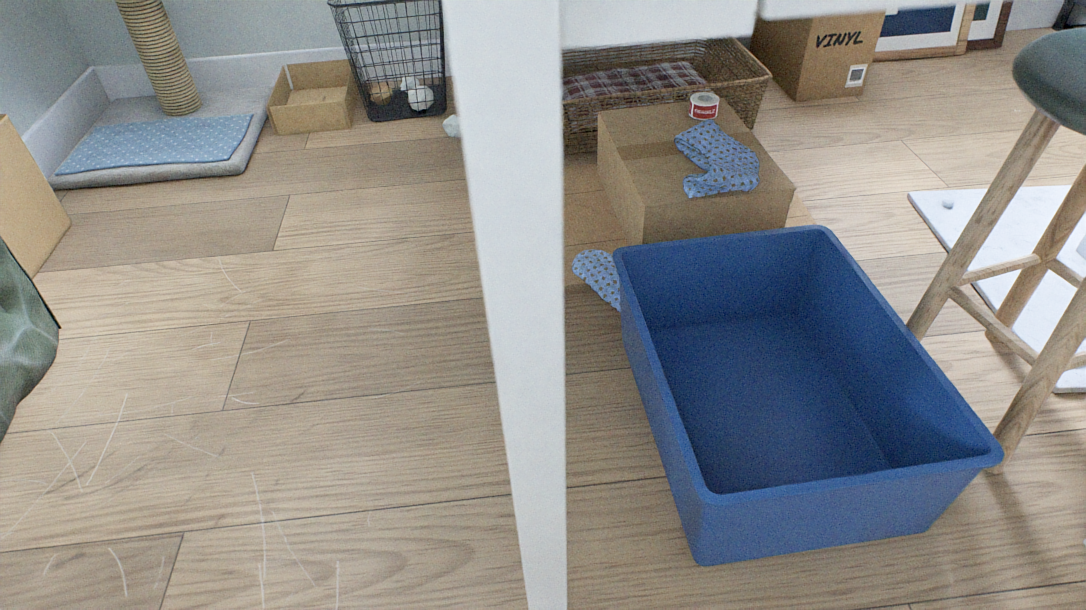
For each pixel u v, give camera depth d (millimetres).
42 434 952
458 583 768
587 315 1090
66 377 1032
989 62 1734
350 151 1519
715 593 748
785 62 1629
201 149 1483
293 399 982
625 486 853
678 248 957
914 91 1630
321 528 826
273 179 1442
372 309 1121
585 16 297
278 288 1171
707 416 925
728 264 987
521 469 504
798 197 1303
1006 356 990
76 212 1376
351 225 1304
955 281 850
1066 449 868
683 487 761
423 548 802
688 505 750
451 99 1696
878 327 855
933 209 1246
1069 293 1065
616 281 1112
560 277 384
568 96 1576
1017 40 1829
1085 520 795
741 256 982
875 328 861
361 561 793
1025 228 1193
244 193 1405
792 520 714
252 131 1550
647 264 967
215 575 787
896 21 1716
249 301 1148
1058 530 787
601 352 1028
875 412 875
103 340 1090
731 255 978
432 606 750
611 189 1263
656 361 791
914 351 790
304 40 1716
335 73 1750
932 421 769
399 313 1111
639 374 931
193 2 1631
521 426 470
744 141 1180
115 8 1622
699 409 935
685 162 1137
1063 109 615
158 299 1161
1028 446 874
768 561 773
